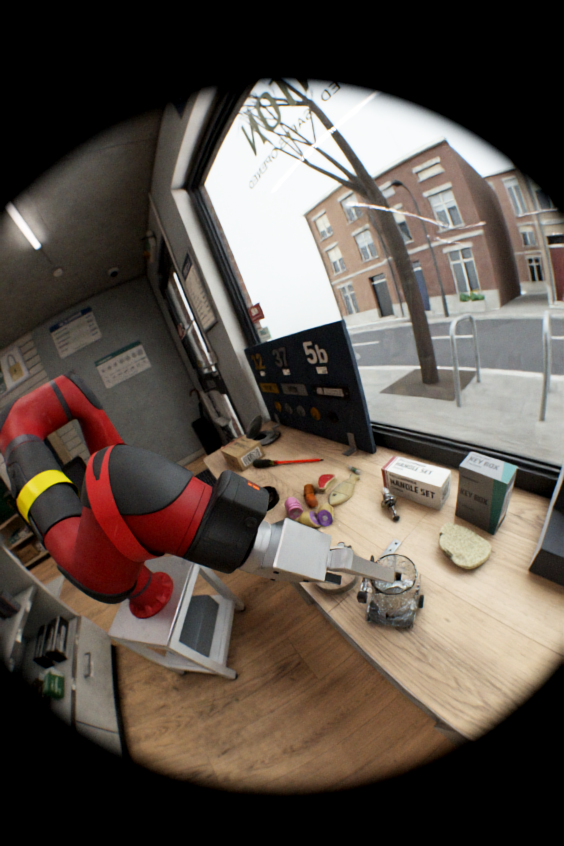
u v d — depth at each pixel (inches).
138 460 7.86
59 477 10.58
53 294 58.15
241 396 58.70
